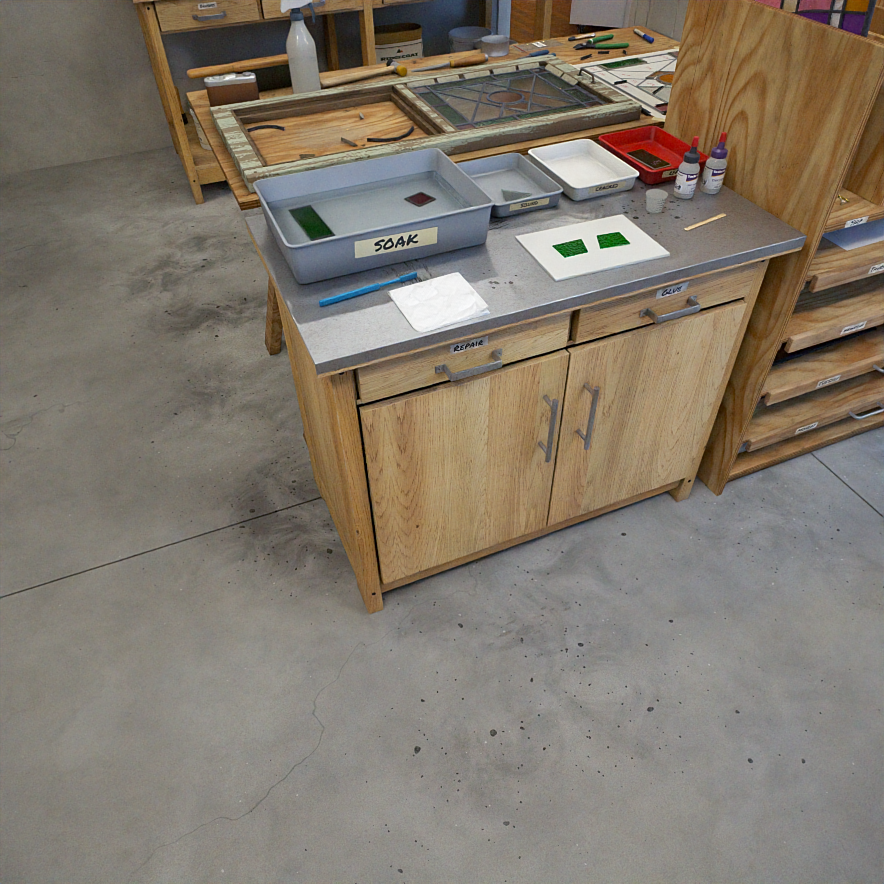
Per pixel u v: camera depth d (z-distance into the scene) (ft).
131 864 4.393
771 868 4.318
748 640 5.415
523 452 4.971
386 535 4.971
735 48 4.827
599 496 5.730
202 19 9.175
